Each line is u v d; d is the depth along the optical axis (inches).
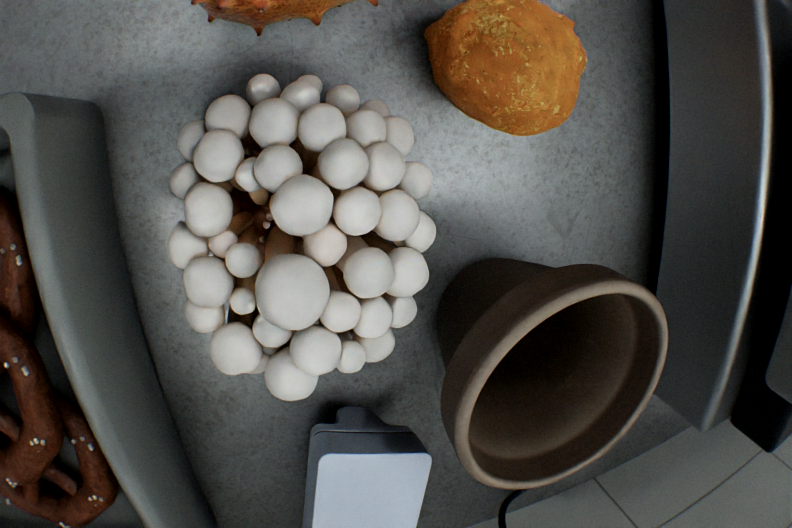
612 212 11.01
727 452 14.01
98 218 6.61
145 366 8.17
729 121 7.85
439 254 10.02
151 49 7.13
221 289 6.07
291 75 8.06
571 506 13.77
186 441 9.82
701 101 8.53
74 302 5.17
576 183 10.43
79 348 5.14
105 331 6.25
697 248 9.58
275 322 5.51
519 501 13.93
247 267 6.09
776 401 8.00
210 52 7.49
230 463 10.34
